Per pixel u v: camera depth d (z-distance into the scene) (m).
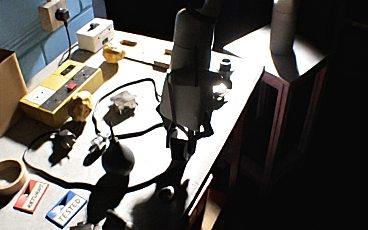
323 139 1.994
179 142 0.744
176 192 0.724
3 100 0.827
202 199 1.326
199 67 0.641
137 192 0.725
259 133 1.690
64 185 0.740
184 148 0.737
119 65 1.065
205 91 0.665
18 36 0.944
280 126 1.355
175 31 0.635
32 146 0.826
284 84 1.252
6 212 0.687
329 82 2.389
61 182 0.746
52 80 0.936
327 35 2.732
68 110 0.865
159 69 1.043
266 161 1.518
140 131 0.847
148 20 3.102
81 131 0.861
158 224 0.669
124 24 3.064
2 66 0.797
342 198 1.687
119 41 1.136
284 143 1.636
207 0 0.578
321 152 1.922
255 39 1.442
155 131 0.855
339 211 1.633
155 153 0.804
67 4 1.088
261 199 1.687
